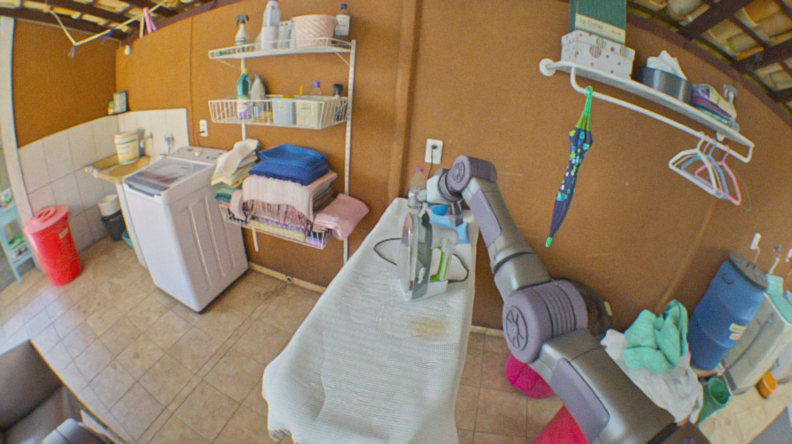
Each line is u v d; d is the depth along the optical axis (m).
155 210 1.389
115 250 2.134
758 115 0.671
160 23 1.682
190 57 1.654
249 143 1.707
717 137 0.887
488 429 1.205
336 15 1.319
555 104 1.202
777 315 0.600
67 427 0.068
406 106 1.400
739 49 0.606
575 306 0.301
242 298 1.956
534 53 1.138
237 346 1.563
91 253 1.990
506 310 0.366
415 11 1.192
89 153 1.941
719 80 0.762
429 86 1.354
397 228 1.268
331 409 0.523
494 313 1.764
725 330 0.832
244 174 1.670
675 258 1.232
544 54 1.124
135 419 0.890
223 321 1.722
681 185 1.086
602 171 1.241
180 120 1.903
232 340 1.596
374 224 1.754
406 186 1.600
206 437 0.976
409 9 1.193
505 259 0.403
